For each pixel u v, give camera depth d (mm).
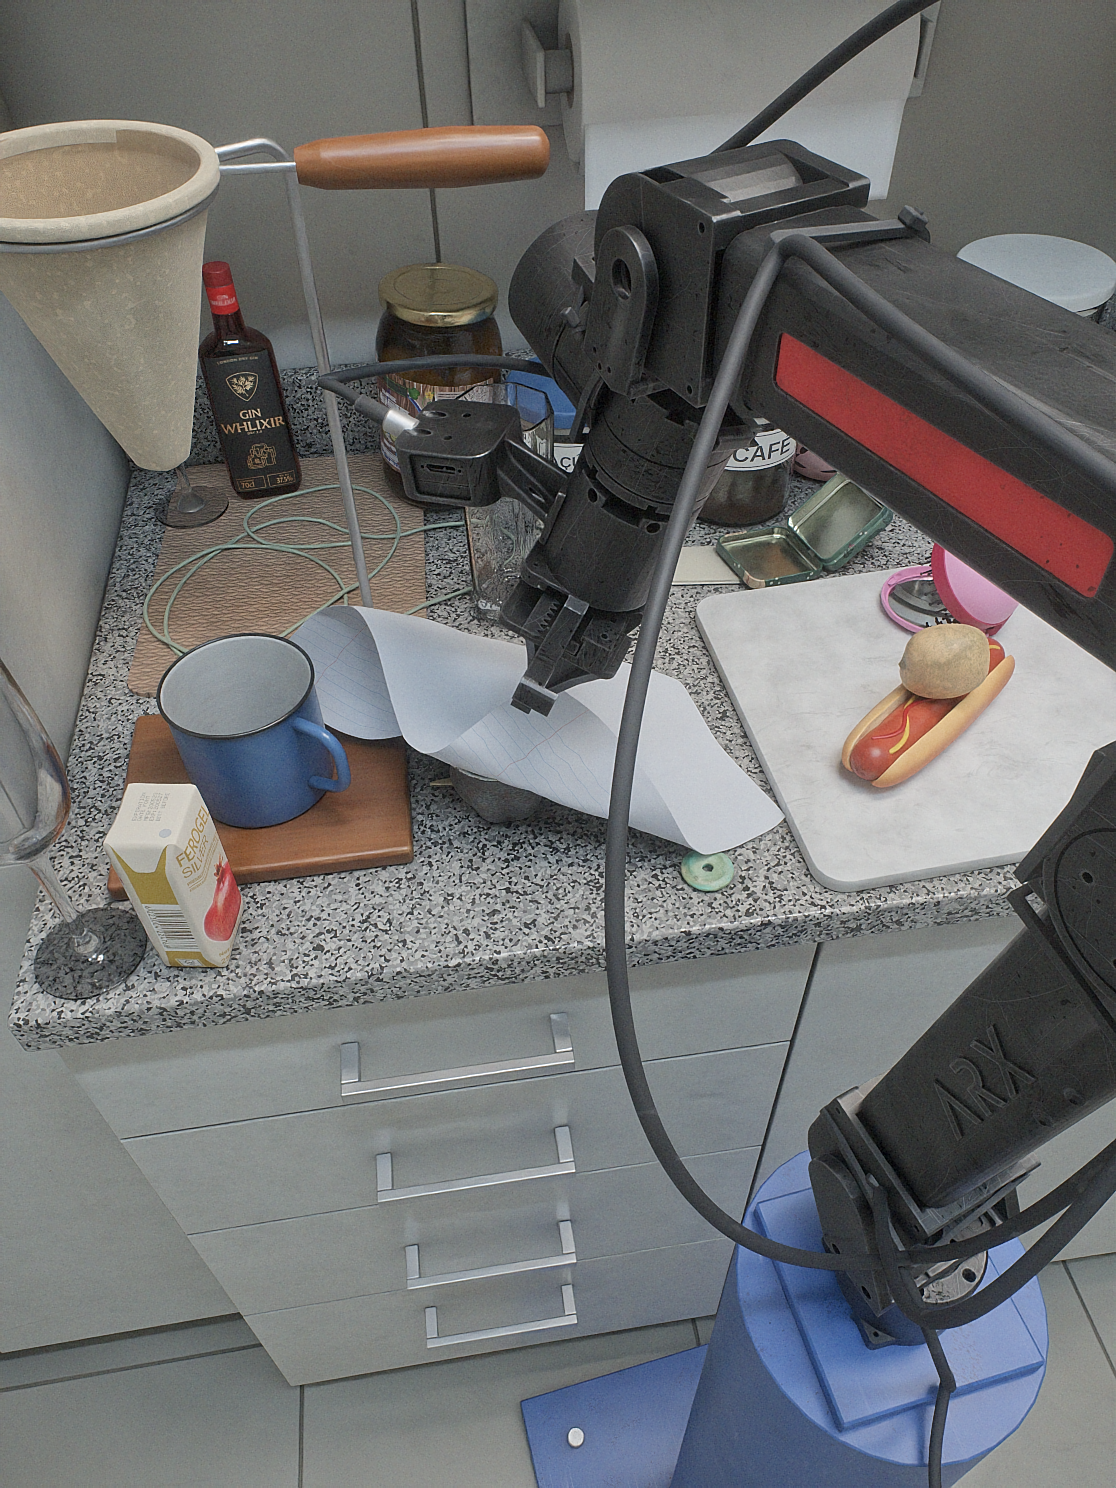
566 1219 907
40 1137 841
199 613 779
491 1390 1219
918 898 599
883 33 320
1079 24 804
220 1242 837
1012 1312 529
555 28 750
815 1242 553
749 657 724
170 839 503
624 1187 876
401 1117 734
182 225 403
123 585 811
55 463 742
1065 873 265
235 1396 1221
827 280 276
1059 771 647
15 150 435
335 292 860
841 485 828
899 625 743
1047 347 267
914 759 621
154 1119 687
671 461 418
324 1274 915
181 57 737
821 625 745
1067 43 811
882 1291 462
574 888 608
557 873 616
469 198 825
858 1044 755
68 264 389
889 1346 520
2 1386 1236
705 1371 695
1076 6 795
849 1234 464
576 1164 831
